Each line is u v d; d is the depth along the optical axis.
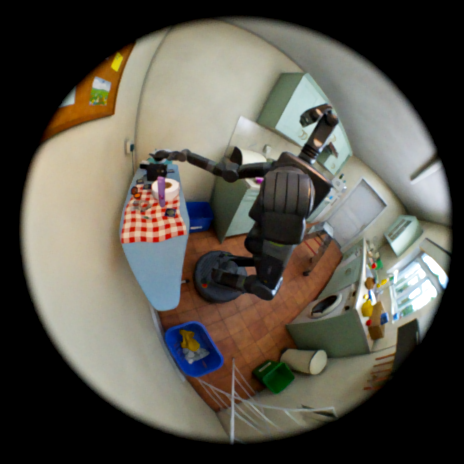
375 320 0.341
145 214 0.479
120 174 0.484
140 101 0.368
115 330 0.180
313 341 0.744
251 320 1.060
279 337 0.980
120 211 0.529
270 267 0.304
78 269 0.125
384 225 1.560
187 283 1.108
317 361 0.464
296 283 1.569
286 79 0.470
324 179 0.235
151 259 0.375
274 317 1.145
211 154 1.128
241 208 1.174
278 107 0.701
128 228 0.399
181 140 0.862
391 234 1.061
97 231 0.265
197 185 1.381
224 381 0.516
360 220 2.359
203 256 1.111
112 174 0.374
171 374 0.316
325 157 1.462
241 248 1.651
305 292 1.508
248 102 0.745
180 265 0.410
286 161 0.250
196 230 1.531
